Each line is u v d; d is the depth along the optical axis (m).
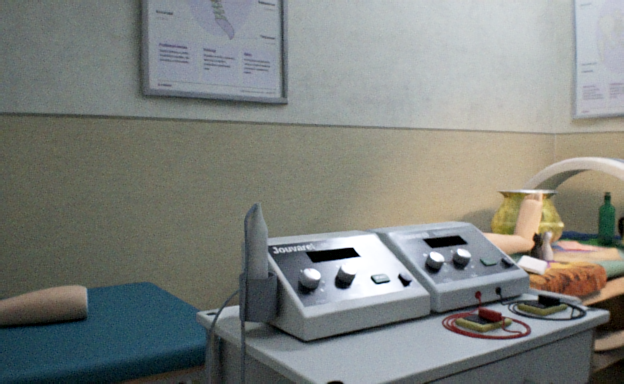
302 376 0.741
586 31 2.856
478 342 0.869
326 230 2.242
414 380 0.747
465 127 2.655
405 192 2.467
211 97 1.921
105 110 1.747
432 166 2.550
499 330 0.929
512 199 2.372
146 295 1.598
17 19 1.587
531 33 2.895
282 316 0.908
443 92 2.561
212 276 1.978
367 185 2.346
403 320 0.989
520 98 2.871
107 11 1.732
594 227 2.886
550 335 0.917
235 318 1.006
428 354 0.816
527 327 0.932
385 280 0.984
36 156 1.644
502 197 2.835
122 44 1.764
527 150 2.926
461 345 0.855
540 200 2.190
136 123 1.802
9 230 1.613
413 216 2.502
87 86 1.713
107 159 1.758
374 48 2.324
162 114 1.847
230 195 1.998
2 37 1.568
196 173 1.923
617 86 2.734
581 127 2.925
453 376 0.797
